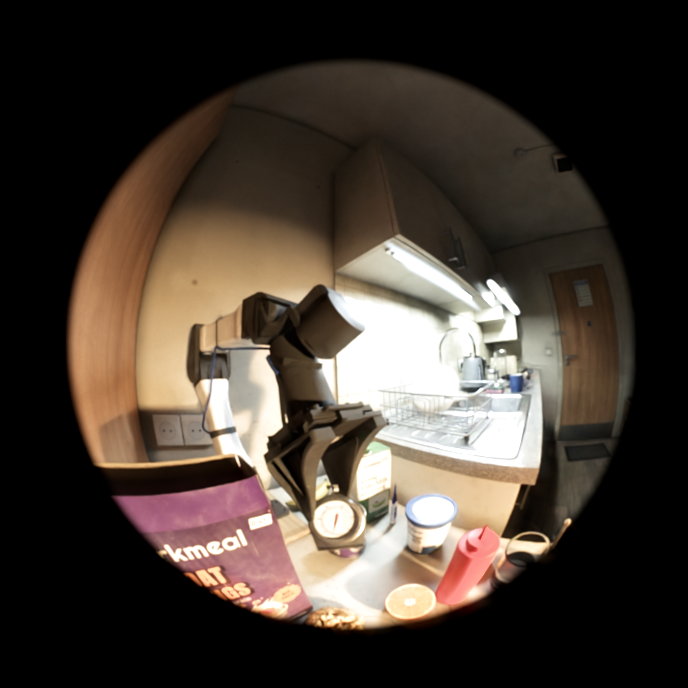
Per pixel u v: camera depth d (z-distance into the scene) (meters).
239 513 0.100
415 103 0.514
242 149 0.487
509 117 0.362
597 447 0.737
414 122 0.665
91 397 0.101
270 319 0.233
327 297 0.196
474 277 0.926
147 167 0.119
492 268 1.451
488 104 0.343
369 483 0.360
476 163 0.887
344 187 0.712
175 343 0.387
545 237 1.479
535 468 0.208
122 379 0.218
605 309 0.929
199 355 0.346
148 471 0.087
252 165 0.525
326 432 0.141
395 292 0.937
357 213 0.634
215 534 0.078
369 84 0.410
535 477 0.202
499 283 1.148
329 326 0.193
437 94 0.407
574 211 0.838
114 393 0.177
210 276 0.457
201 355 0.350
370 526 0.331
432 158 0.950
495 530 0.222
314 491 0.152
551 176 0.646
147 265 0.308
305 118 0.642
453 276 0.755
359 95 0.494
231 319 0.287
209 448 0.406
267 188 0.571
